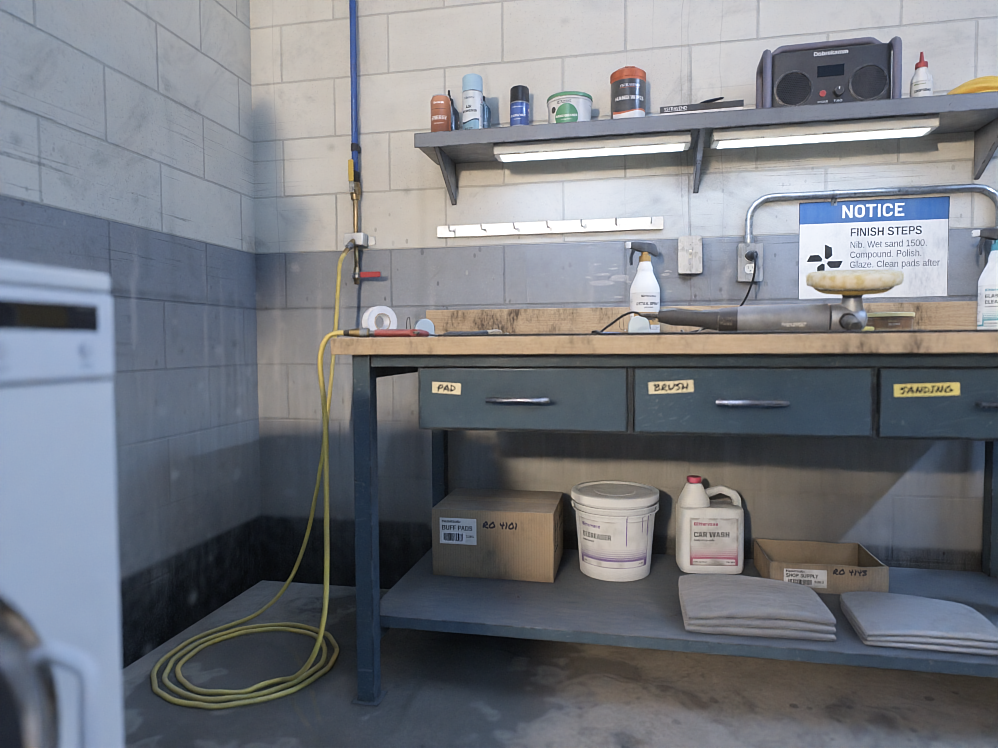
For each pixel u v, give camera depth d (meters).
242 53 2.346
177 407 2.016
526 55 2.202
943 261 1.979
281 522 2.451
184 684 1.704
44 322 0.699
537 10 2.189
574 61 2.172
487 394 1.533
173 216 1.997
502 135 1.984
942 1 1.954
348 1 2.316
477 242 2.261
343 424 2.386
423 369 1.561
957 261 1.975
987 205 1.953
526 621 1.624
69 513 0.736
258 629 2.025
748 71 2.068
